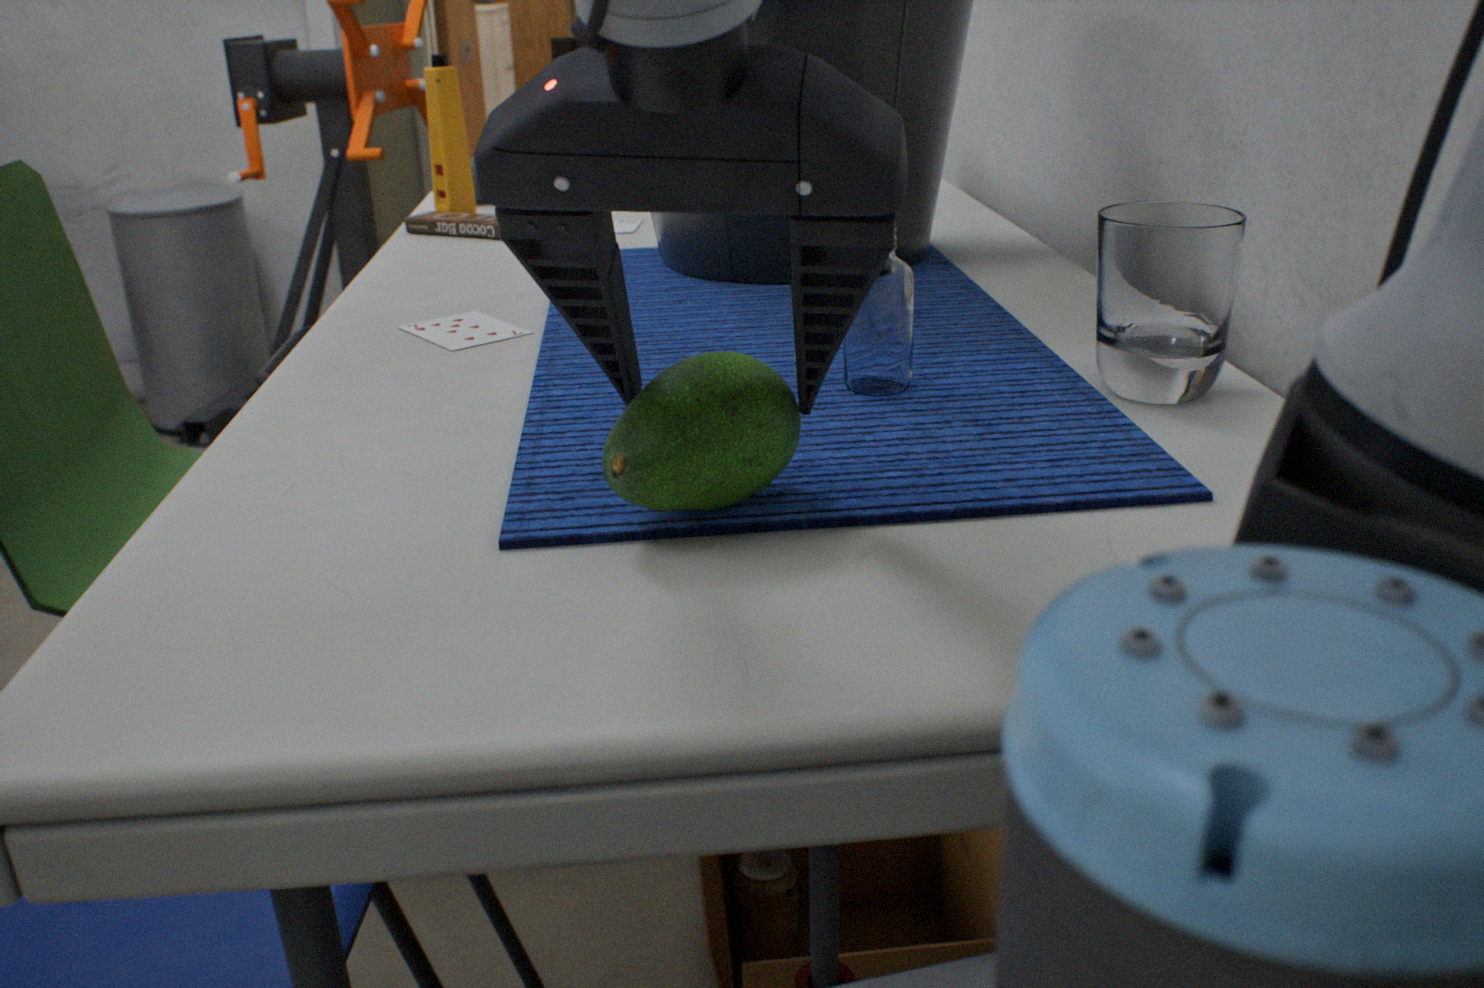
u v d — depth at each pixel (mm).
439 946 1376
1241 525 253
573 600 507
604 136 447
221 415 2673
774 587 512
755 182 456
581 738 416
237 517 597
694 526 561
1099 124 1087
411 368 818
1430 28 620
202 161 3073
